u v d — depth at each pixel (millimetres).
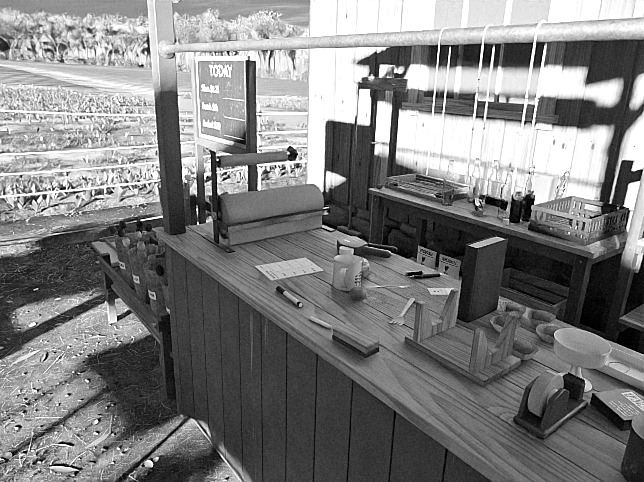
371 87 3805
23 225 4831
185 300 2044
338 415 1289
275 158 2015
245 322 1633
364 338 1240
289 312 1432
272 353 1520
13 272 3914
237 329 1691
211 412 2023
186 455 2117
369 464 1217
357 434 1236
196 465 2065
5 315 3244
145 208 5524
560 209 2707
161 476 2005
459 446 940
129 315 3293
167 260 2130
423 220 3676
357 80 3914
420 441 1057
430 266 3273
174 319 2188
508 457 910
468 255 1355
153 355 2844
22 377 2609
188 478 1999
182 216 2064
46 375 2632
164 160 1960
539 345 1295
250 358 1648
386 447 1153
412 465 1091
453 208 2930
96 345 2922
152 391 2528
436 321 1298
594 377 1163
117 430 2250
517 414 994
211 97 2845
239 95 2590
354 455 1262
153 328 2613
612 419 1008
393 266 1798
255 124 2538
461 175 3397
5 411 2347
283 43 1239
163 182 2010
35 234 4542
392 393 1083
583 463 901
